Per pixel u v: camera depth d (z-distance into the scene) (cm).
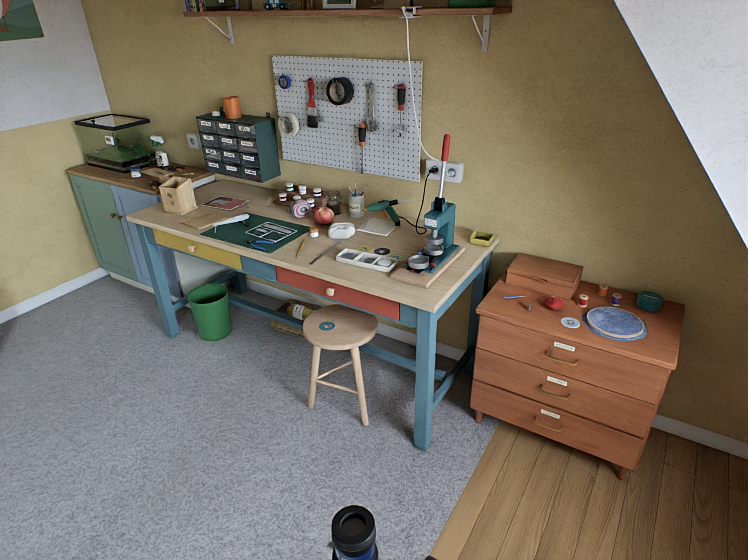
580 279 204.5
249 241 216.3
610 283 201.6
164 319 279.6
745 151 119.5
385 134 223.9
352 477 199.0
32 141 292.9
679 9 114.6
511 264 204.6
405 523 181.1
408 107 212.3
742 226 126.5
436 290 179.2
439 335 261.7
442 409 230.4
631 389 171.2
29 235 304.1
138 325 296.3
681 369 201.5
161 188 245.7
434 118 210.8
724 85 116.2
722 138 120.8
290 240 218.6
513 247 217.4
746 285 176.2
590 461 203.0
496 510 184.8
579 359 176.8
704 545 171.3
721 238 173.9
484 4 167.4
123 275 328.5
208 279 316.4
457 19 188.7
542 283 197.2
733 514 181.1
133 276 322.0
